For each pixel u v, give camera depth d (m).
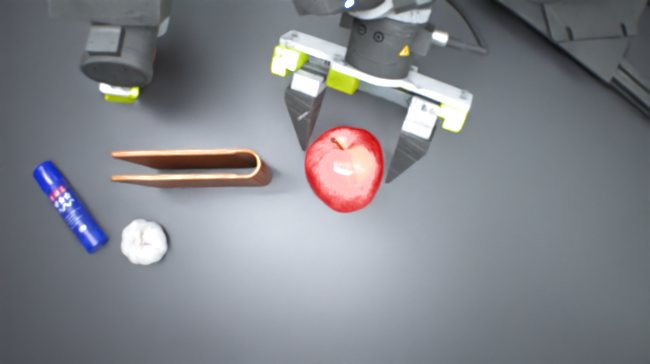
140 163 0.520
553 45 0.609
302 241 0.600
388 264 0.599
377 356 0.596
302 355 0.596
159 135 0.604
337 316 0.597
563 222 0.601
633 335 0.596
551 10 0.564
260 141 0.604
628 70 0.577
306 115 0.455
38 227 0.600
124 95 0.470
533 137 0.605
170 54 0.608
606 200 0.602
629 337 0.596
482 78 0.607
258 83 0.606
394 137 0.604
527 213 0.602
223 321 0.597
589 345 0.596
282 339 0.596
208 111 0.605
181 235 0.600
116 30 0.357
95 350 0.595
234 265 0.599
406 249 0.600
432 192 0.602
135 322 0.597
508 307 0.598
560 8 0.564
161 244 0.572
